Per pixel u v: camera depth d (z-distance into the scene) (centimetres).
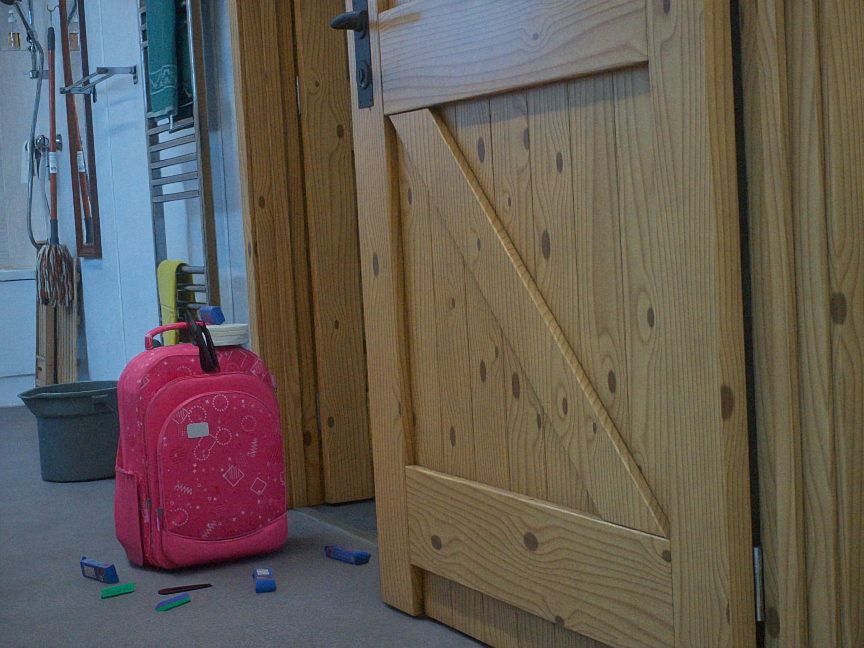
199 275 385.1
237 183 349.1
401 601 245.7
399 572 245.4
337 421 343.9
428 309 231.9
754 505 176.2
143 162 428.7
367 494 347.9
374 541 303.2
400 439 240.6
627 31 174.2
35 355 566.7
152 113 374.0
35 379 566.8
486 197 212.0
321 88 338.5
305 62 336.6
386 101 234.5
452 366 226.3
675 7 165.5
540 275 200.7
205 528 284.9
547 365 197.6
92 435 399.4
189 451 282.4
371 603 255.2
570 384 192.9
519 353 204.1
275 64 337.2
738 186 173.8
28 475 416.6
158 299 390.5
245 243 342.9
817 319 155.5
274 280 340.8
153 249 426.5
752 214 164.1
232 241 356.5
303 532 317.7
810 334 156.8
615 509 185.8
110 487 388.8
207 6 359.1
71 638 243.4
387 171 236.7
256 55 336.5
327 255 341.0
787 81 156.7
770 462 164.9
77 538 324.8
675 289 170.1
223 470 285.9
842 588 156.6
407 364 239.8
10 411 578.0
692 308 167.5
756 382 166.0
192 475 282.8
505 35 199.6
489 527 215.8
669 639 177.2
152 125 386.7
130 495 288.7
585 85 186.8
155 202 386.0
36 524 343.5
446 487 227.2
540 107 196.9
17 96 610.9
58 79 530.9
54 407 397.1
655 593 179.0
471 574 222.2
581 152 189.0
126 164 447.8
